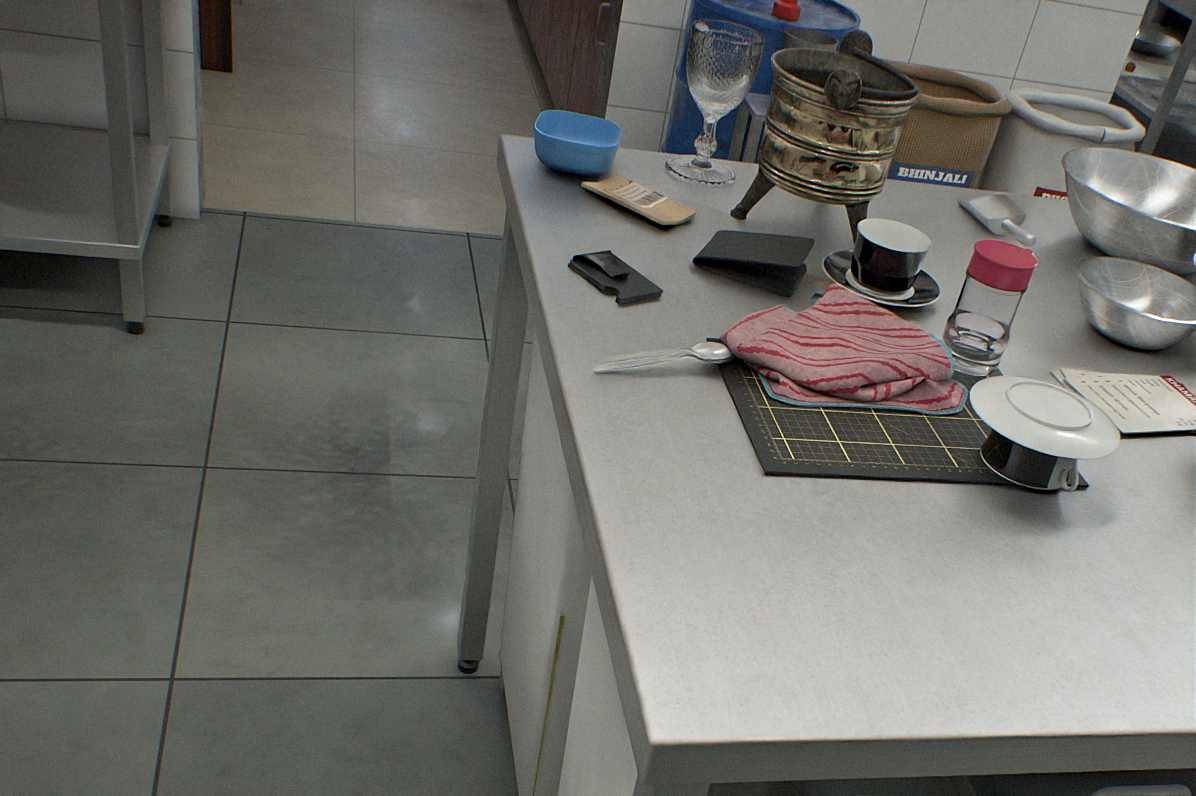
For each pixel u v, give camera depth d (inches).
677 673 31.50
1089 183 65.24
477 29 186.49
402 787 69.60
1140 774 50.08
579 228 52.34
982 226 62.07
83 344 98.76
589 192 55.71
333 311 110.62
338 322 109.25
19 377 93.56
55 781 65.47
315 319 108.90
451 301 116.39
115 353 98.62
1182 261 59.55
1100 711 33.54
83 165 106.31
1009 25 124.51
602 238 51.98
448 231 128.41
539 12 167.56
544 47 162.74
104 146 110.14
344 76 159.19
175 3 107.79
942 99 114.41
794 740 30.48
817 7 110.52
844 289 50.64
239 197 125.30
